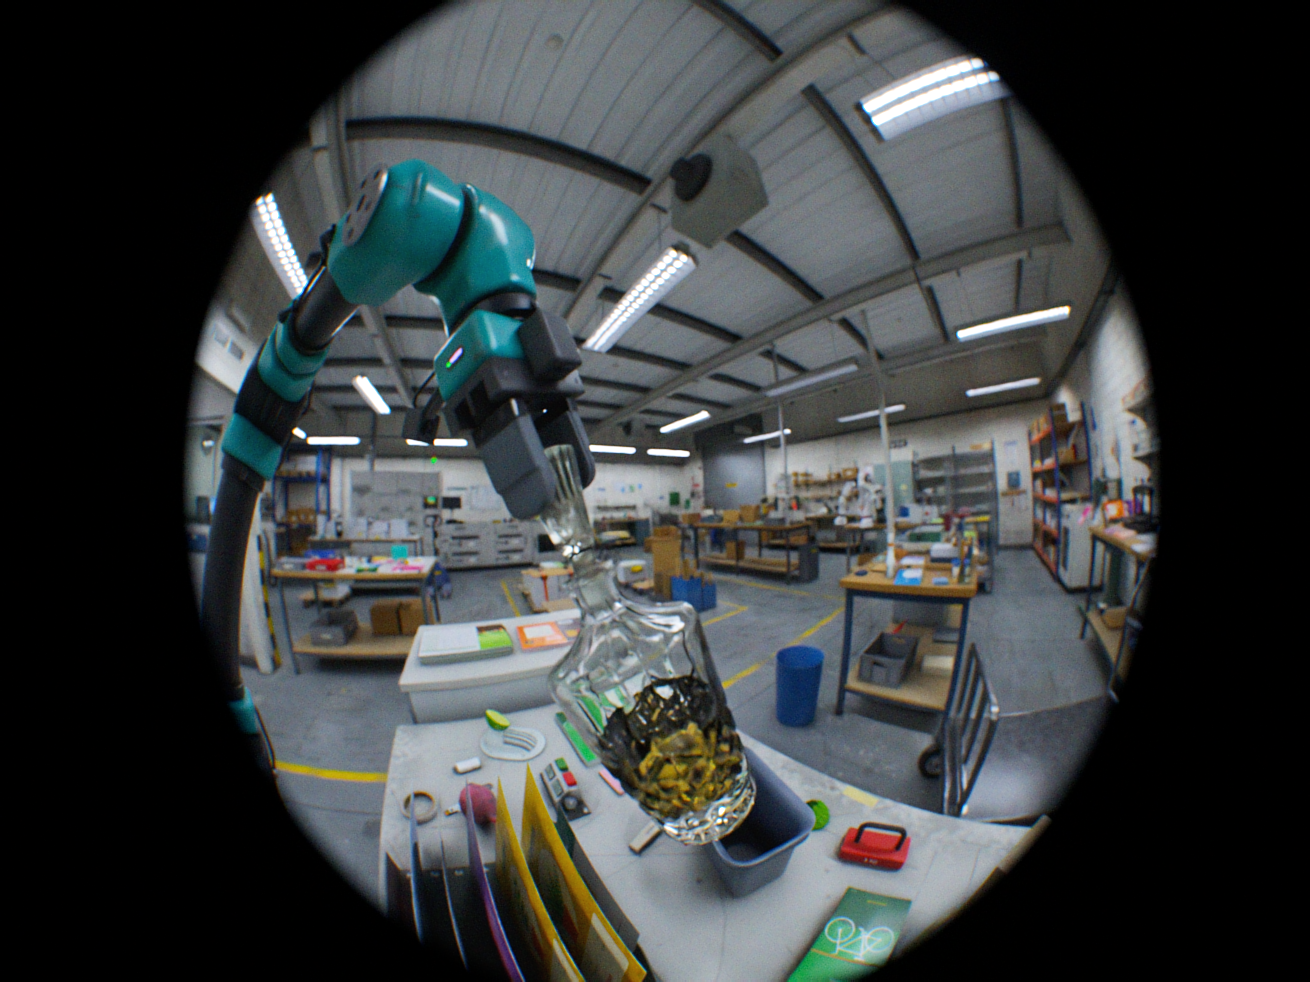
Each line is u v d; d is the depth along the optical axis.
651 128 1.561
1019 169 0.733
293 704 0.763
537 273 3.074
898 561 1.656
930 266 2.383
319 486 4.646
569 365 0.184
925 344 4.621
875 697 1.373
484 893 0.118
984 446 4.082
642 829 0.356
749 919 0.172
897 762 0.994
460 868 0.191
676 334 4.990
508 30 0.562
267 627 0.956
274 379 0.144
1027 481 3.517
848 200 2.073
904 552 1.863
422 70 0.551
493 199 0.156
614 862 0.283
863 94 1.008
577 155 1.709
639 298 2.199
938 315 3.383
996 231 1.619
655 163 1.917
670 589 4.143
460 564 6.060
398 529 4.010
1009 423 3.824
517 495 0.173
